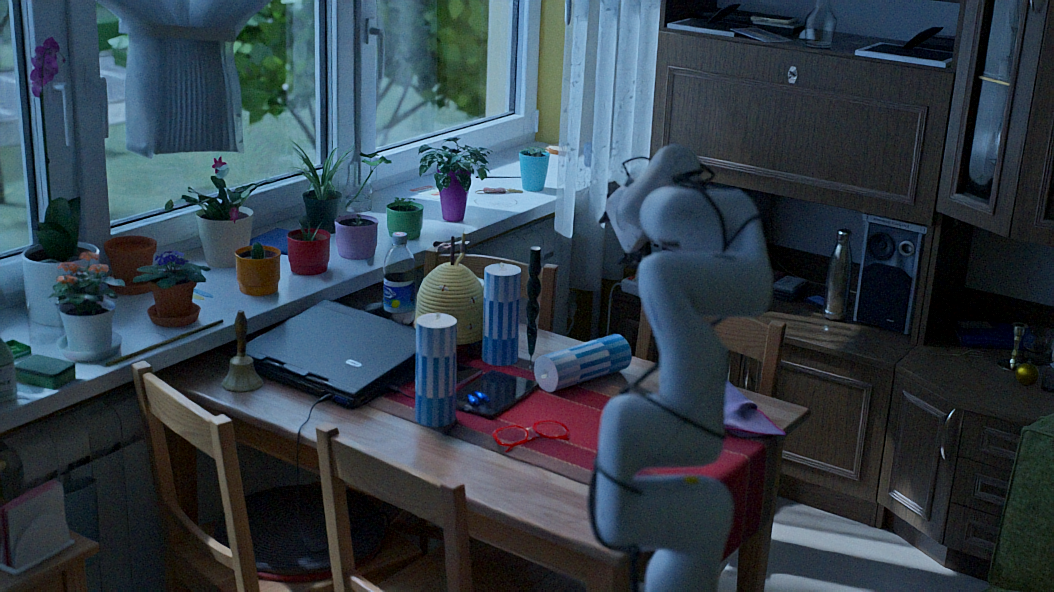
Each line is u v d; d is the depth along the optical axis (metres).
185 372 2.799
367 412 2.658
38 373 2.502
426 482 2.216
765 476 2.616
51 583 2.369
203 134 2.531
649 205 1.915
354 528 2.765
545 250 4.122
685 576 1.760
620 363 2.855
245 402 2.676
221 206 3.182
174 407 2.471
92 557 2.799
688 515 1.732
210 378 2.776
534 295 2.824
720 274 1.753
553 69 4.352
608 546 1.744
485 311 2.876
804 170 3.806
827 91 3.703
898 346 3.764
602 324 4.779
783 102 3.787
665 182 2.114
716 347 1.719
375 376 2.705
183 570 2.716
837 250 3.869
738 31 3.850
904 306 3.816
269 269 2.989
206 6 2.477
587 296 4.661
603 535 1.750
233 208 3.127
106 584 2.904
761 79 3.805
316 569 2.623
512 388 2.765
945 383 3.534
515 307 2.867
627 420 1.713
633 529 1.726
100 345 2.644
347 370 2.730
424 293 2.901
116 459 2.848
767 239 4.322
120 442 2.876
